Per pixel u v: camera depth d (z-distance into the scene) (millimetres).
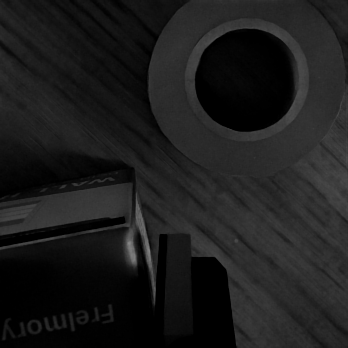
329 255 217
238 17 190
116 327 118
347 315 220
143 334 120
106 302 117
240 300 219
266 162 195
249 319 219
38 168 213
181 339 99
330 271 218
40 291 117
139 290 118
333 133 212
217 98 210
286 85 209
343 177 214
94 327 118
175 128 194
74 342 118
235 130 200
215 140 194
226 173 196
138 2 207
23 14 207
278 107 209
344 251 217
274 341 220
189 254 125
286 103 202
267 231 216
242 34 208
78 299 117
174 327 104
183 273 119
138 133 212
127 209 132
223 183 214
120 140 212
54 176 213
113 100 210
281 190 214
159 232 216
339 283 218
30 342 118
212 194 214
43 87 209
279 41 194
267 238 216
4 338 118
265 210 215
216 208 215
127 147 212
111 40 208
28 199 169
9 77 209
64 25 207
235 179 214
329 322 220
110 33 208
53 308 117
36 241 117
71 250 116
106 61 209
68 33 208
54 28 207
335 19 208
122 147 212
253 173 196
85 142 212
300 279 218
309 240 216
